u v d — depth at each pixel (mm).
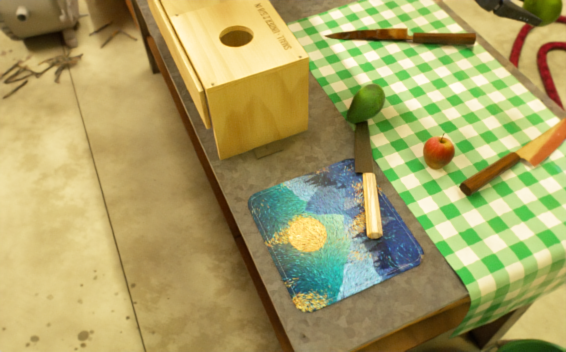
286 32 977
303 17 1336
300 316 839
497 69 1193
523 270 882
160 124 2284
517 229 926
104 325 1720
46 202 2037
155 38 1297
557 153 1035
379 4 1361
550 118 1094
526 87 1155
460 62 1211
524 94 1140
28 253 1897
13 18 2392
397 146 1056
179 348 1666
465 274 870
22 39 2604
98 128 2278
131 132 2259
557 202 962
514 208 956
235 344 1670
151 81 2460
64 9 2399
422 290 861
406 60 1220
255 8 1027
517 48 2503
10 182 2103
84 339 1690
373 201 944
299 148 1061
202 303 1759
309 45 1264
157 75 2486
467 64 1206
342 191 988
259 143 1058
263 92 951
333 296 856
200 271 1834
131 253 1886
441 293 857
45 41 2670
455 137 1066
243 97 939
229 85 903
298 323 832
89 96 2407
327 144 1065
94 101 2385
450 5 2777
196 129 1101
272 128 1039
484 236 919
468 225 936
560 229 919
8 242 1928
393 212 955
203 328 1705
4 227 1969
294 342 813
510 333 1670
